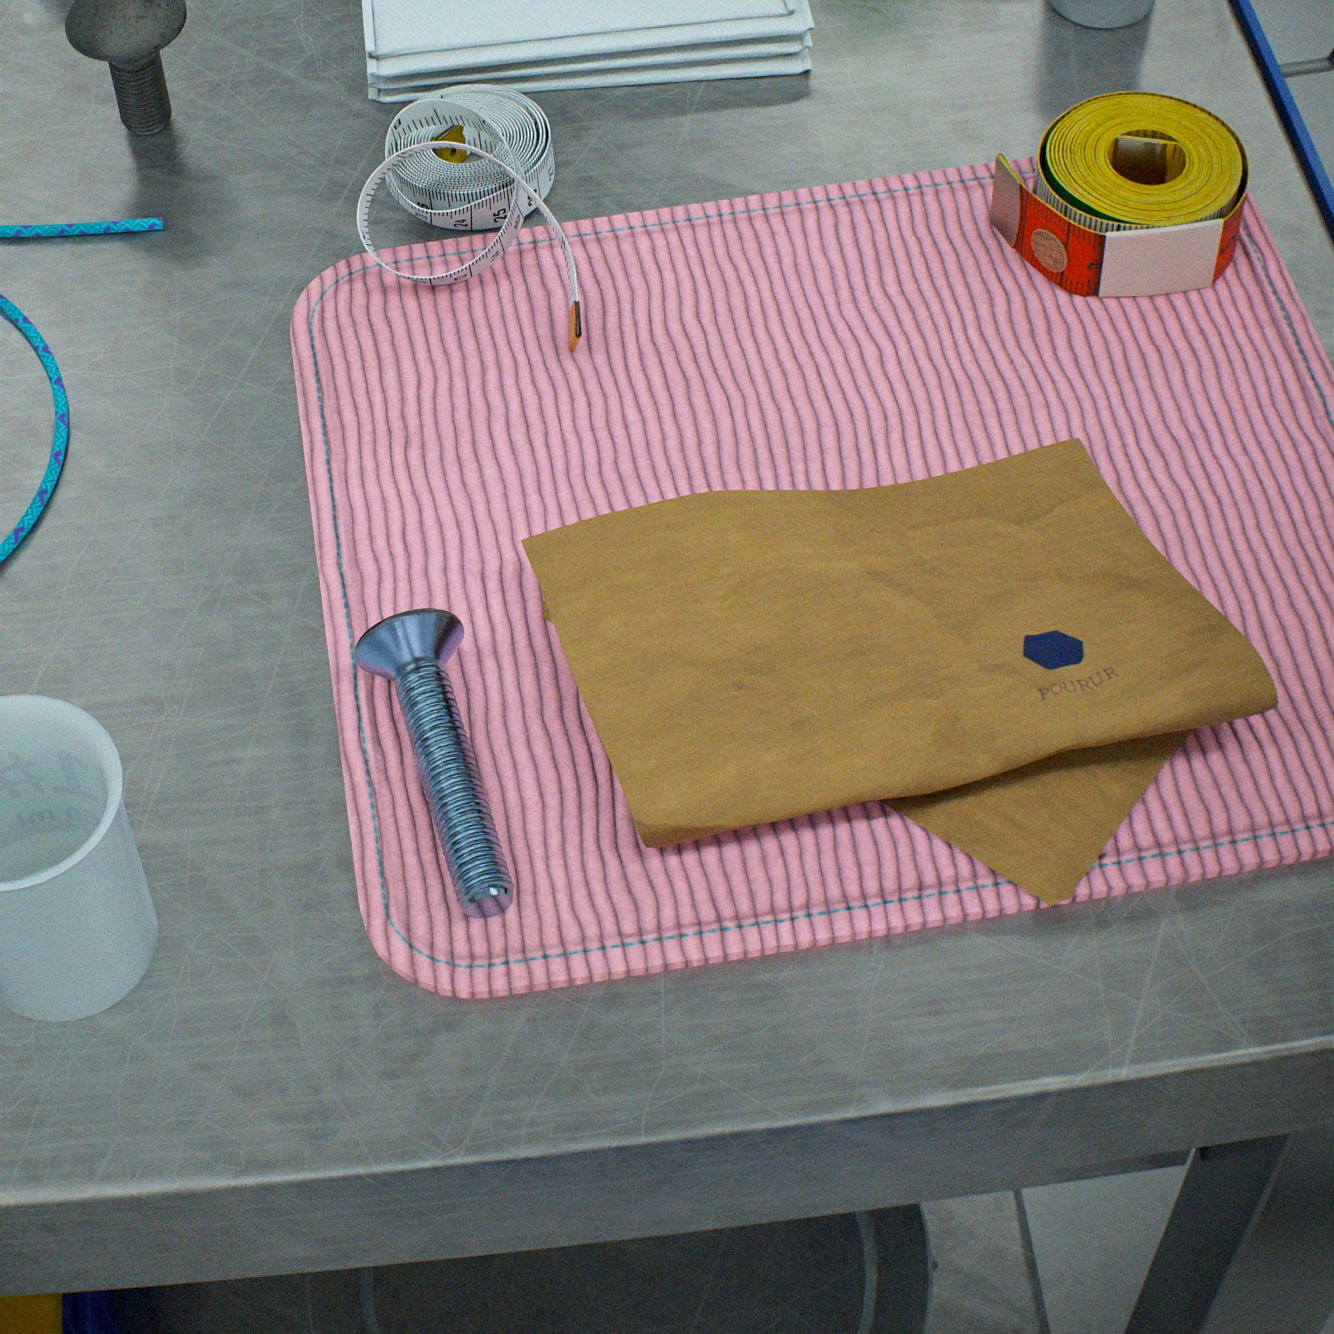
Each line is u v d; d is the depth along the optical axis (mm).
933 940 518
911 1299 875
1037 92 673
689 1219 647
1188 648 524
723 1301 886
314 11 719
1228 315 613
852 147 666
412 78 685
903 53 687
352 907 536
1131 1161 644
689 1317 884
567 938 523
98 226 668
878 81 681
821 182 658
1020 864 520
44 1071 518
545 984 518
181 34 718
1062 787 527
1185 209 606
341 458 610
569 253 619
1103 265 610
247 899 540
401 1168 499
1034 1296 1068
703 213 651
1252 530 572
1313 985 502
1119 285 616
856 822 534
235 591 592
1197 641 525
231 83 703
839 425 603
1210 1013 500
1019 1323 1061
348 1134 503
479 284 642
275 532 602
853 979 514
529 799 546
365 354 631
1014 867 520
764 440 602
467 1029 516
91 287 658
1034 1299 1067
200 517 607
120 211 675
